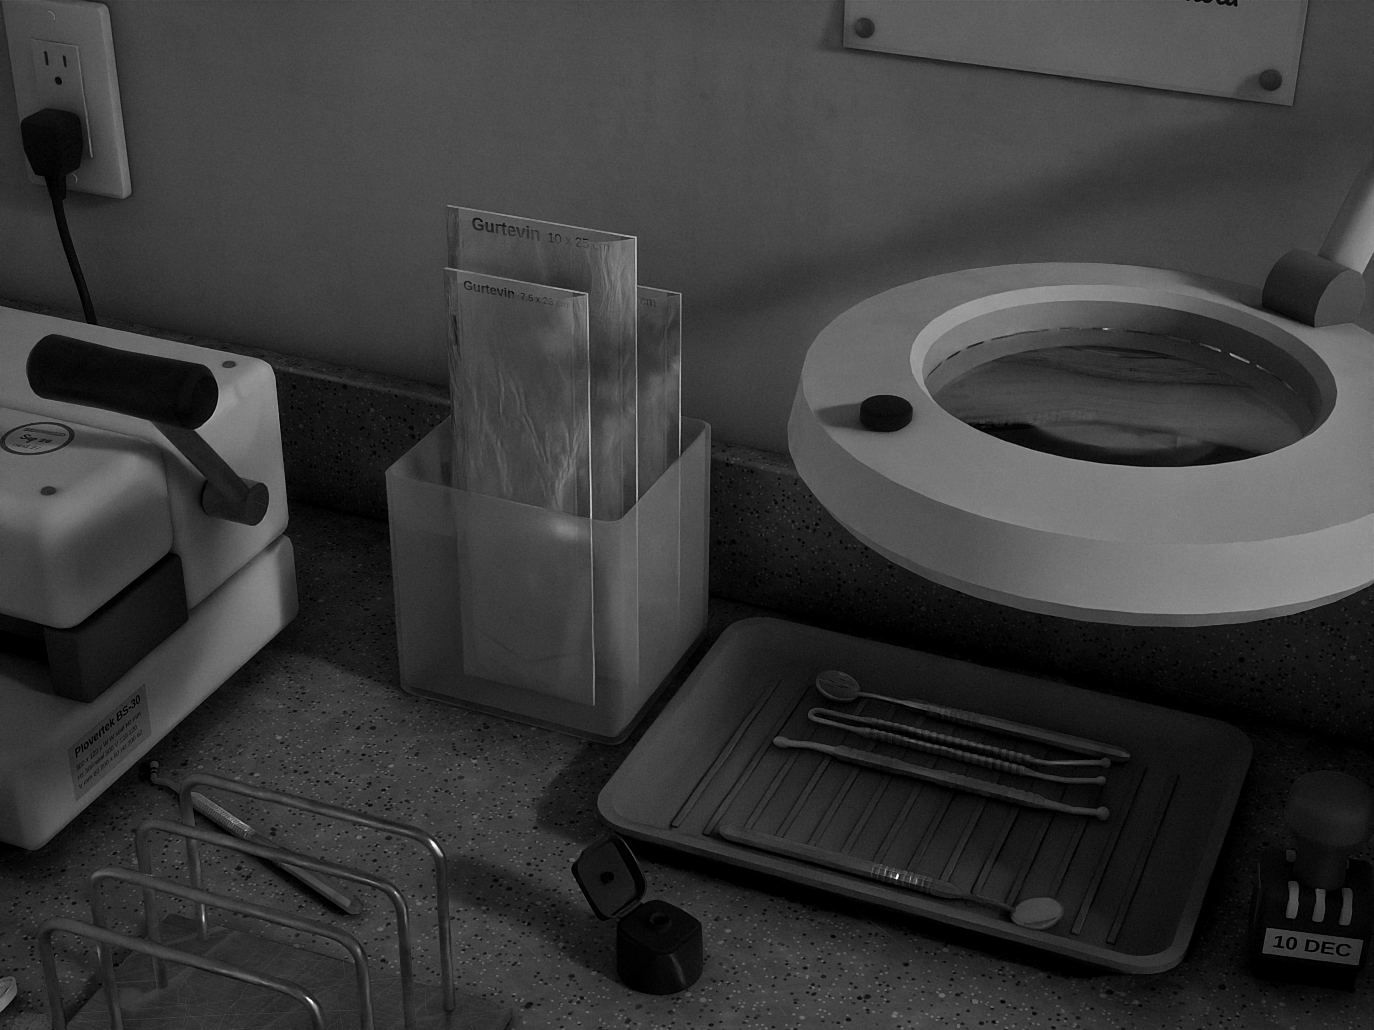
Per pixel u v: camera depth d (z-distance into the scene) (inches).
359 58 45.96
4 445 39.82
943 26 40.44
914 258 42.93
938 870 39.33
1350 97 38.15
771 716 43.56
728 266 44.69
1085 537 23.51
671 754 42.05
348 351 49.68
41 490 38.26
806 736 42.90
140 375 34.80
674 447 44.00
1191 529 23.60
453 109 45.61
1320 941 36.19
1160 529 23.59
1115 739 42.79
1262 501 24.03
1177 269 40.87
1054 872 39.30
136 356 35.12
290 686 44.58
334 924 38.08
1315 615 42.12
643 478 44.66
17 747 38.49
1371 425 25.58
